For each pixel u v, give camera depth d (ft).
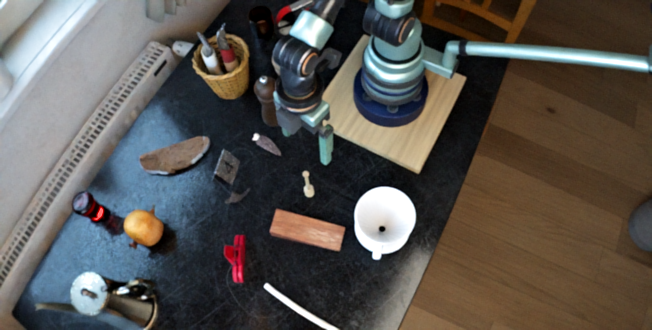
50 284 3.048
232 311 2.926
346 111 3.489
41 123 3.438
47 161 3.663
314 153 3.413
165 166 3.394
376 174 3.309
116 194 3.354
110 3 3.622
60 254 3.153
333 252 3.071
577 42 6.808
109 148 3.931
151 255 3.125
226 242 3.143
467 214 5.658
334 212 3.199
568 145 5.995
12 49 3.174
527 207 5.640
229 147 3.477
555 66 6.607
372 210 2.947
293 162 3.390
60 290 3.026
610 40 6.811
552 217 5.553
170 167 3.382
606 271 5.164
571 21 7.016
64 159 3.691
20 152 3.324
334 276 2.998
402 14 2.458
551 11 7.127
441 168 3.299
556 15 7.083
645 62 1.975
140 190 3.358
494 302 5.140
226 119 3.592
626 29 6.917
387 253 3.046
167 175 3.402
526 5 4.305
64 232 3.232
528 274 5.254
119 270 3.083
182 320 2.910
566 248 5.354
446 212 3.148
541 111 6.262
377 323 2.842
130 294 2.655
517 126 6.175
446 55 2.877
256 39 3.943
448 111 3.440
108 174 3.435
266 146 3.395
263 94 3.147
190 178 3.379
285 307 2.922
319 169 3.352
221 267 3.065
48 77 3.323
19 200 3.485
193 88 3.749
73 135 3.861
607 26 6.952
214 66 3.340
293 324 2.870
